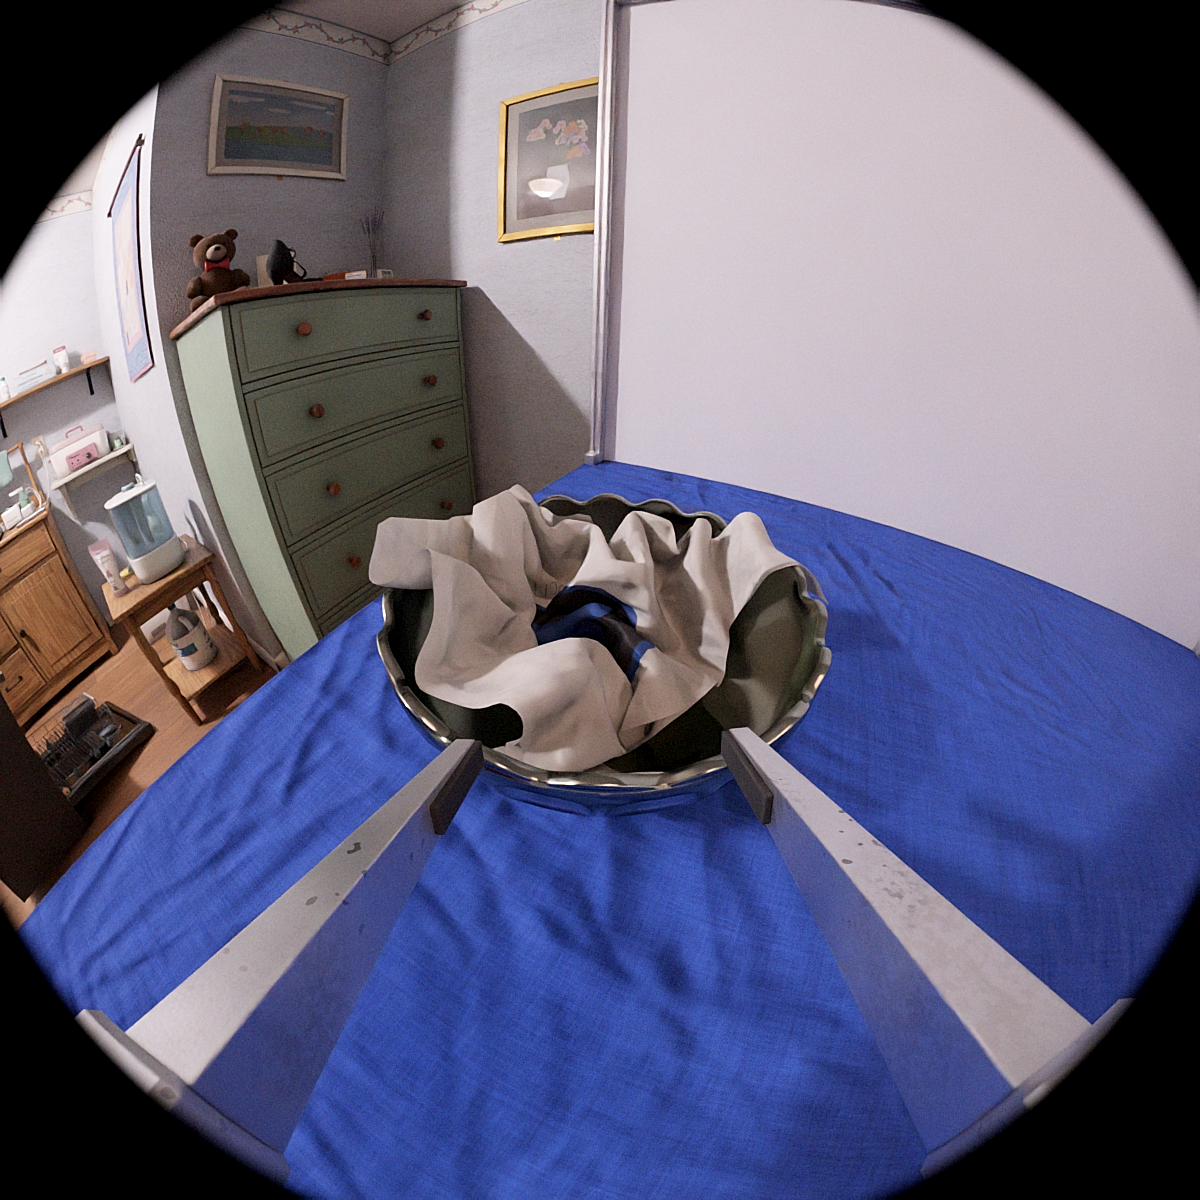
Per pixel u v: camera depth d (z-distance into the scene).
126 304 0.602
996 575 0.434
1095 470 0.317
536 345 1.135
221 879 0.140
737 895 0.166
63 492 0.912
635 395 0.610
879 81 0.194
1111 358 0.233
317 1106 0.064
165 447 0.888
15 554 0.652
